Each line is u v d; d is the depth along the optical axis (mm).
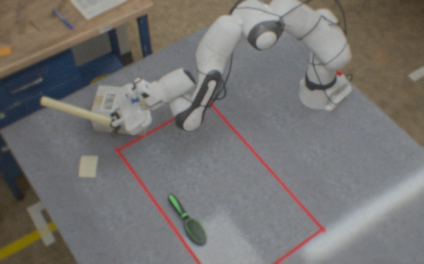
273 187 2099
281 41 2527
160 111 2303
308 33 1933
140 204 2059
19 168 2742
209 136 2231
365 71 3439
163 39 3594
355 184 2107
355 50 3539
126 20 2389
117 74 2416
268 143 2212
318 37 1966
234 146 2204
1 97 2354
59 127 2257
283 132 2242
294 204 2059
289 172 2137
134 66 2442
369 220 2022
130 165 2155
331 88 2247
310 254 1948
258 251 1955
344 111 2302
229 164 2157
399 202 2063
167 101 1986
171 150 2194
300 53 2485
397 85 3376
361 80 3398
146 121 1945
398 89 3358
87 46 3179
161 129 2251
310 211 2043
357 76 3417
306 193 2085
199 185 2105
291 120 2276
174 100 2013
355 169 2144
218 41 1860
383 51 3534
